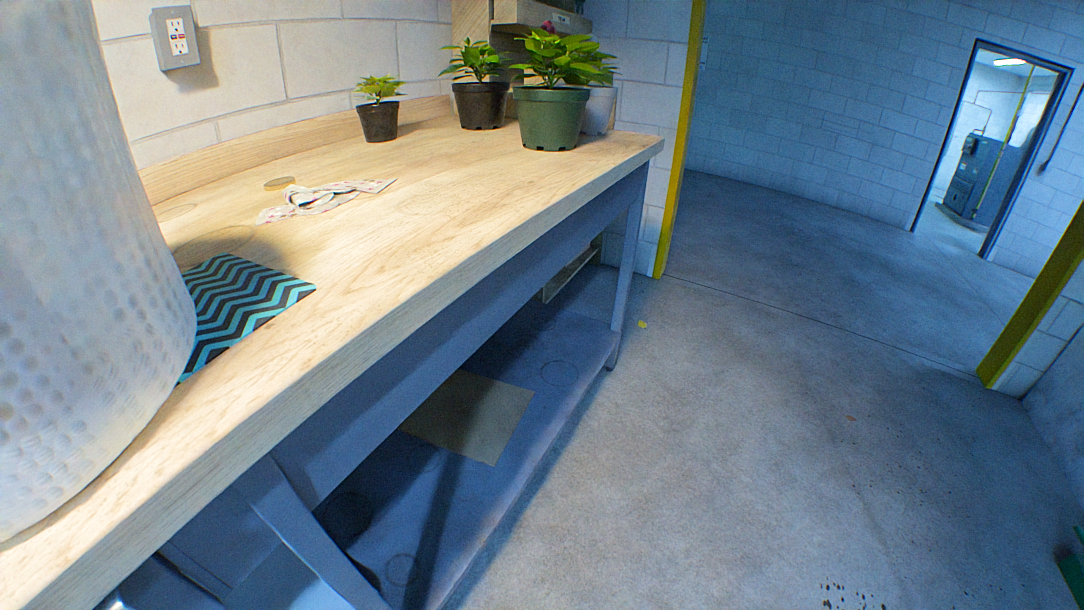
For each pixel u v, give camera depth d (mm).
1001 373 1324
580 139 934
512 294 589
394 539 792
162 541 169
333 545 363
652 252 2101
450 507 868
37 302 118
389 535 799
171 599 199
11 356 107
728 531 993
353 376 294
